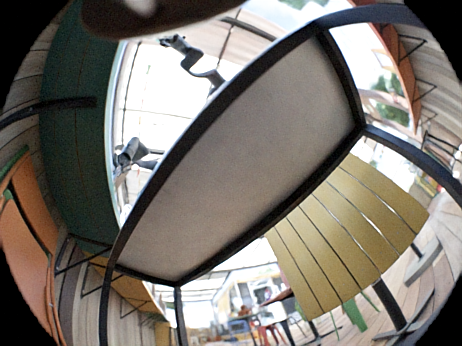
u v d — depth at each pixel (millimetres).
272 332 1474
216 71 661
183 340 389
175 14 95
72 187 333
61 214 356
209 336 4622
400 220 303
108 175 376
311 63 277
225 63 1708
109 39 87
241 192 439
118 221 478
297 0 2903
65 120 223
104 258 570
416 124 745
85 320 242
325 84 315
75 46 111
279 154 402
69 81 169
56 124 209
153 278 595
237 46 1589
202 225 474
